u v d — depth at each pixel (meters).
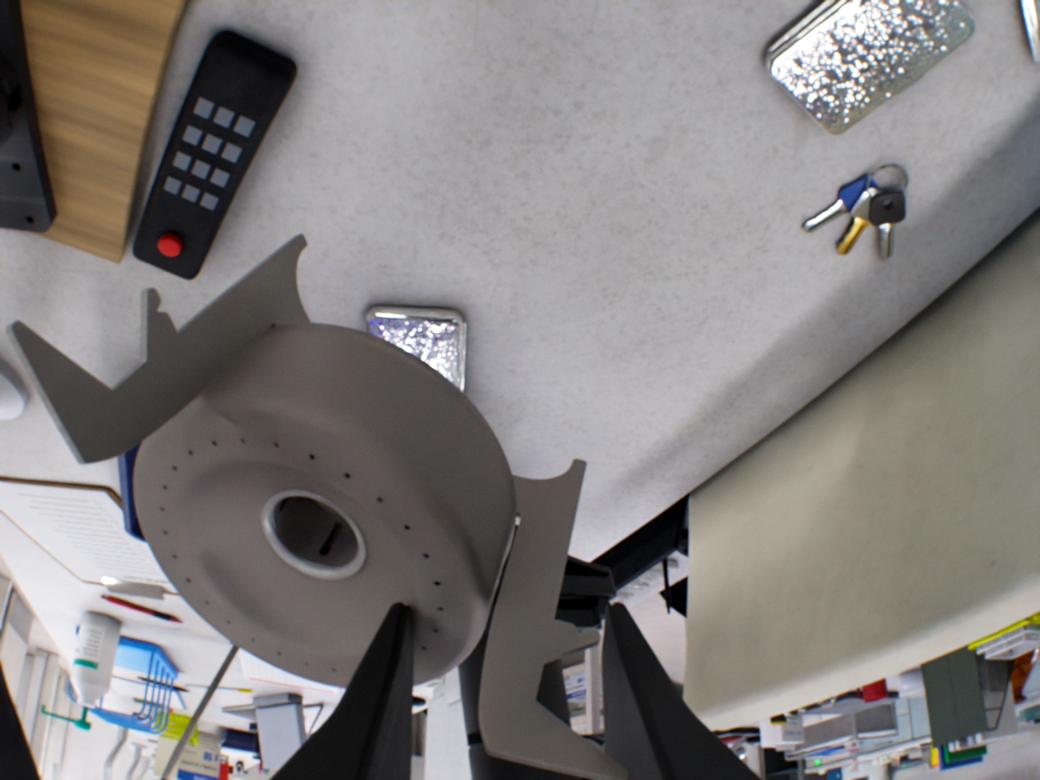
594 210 0.372
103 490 0.651
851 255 0.388
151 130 0.323
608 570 0.394
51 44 0.264
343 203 0.369
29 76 0.275
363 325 0.450
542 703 0.342
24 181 0.319
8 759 0.163
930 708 1.674
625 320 0.443
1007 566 0.308
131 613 1.022
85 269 0.403
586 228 0.382
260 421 0.098
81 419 0.076
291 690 1.397
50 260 0.395
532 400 0.514
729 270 0.404
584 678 4.594
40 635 5.792
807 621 0.442
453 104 0.319
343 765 0.076
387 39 0.290
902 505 0.402
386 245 0.394
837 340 0.451
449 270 0.410
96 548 0.784
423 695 2.483
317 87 0.310
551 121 0.327
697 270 0.405
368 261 0.405
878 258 0.388
